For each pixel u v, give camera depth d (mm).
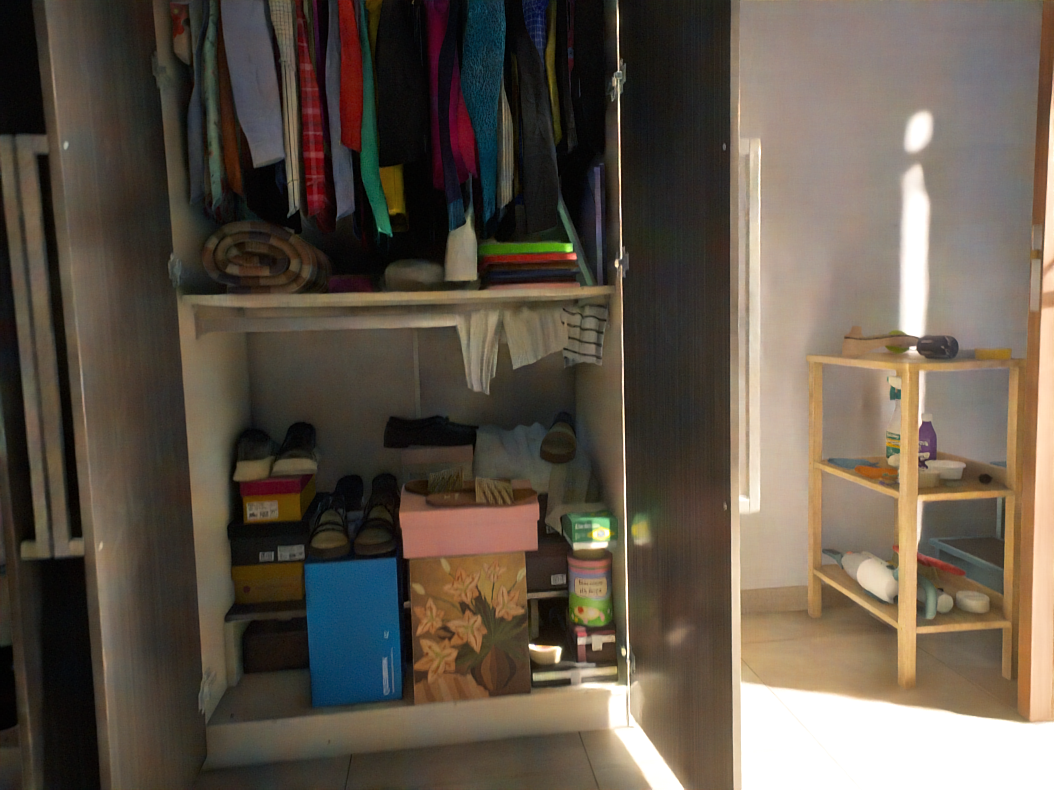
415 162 1658
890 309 2245
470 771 1520
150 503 1251
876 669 1904
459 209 1549
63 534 1034
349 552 1628
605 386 1744
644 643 1527
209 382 1657
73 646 1146
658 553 1430
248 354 2005
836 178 2188
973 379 2298
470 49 1515
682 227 1258
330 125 1521
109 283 1120
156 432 1294
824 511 2277
